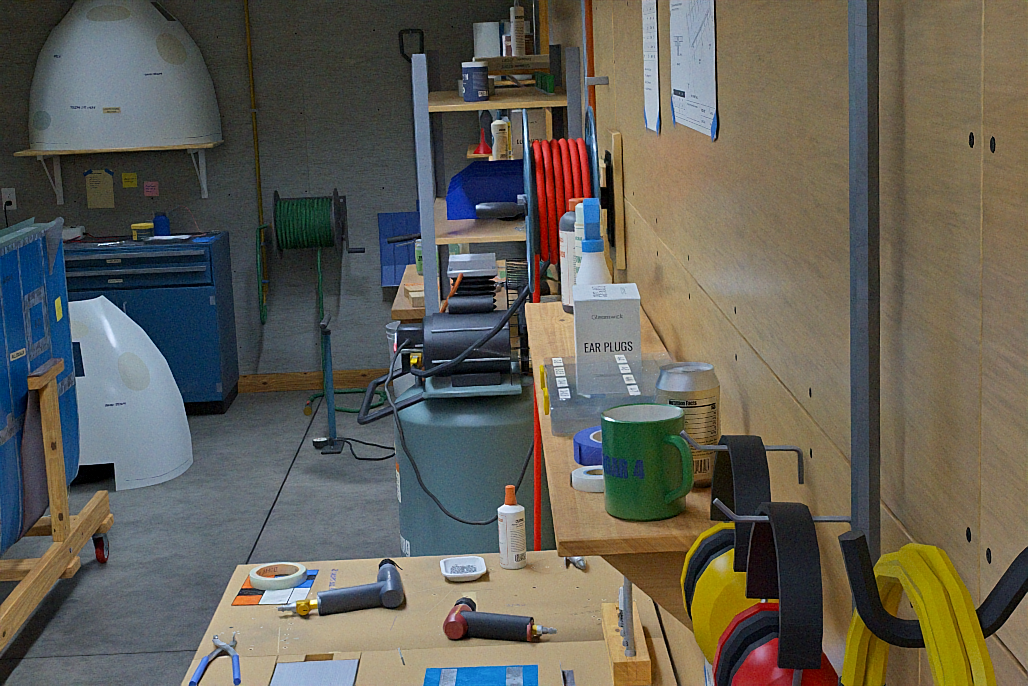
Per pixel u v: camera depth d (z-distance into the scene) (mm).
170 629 5310
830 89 1185
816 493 1309
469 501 4045
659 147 2420
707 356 1965
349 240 8733
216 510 6648
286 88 8585
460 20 8537
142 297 8204
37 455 5425
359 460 7340
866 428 995
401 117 8622
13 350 5231
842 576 1221
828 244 1217
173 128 8334
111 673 4957
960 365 881
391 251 8702
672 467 1573
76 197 8669
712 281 1888
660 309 2515
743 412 1689
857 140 966
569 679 2434
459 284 4264
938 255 915
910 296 981
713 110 1796
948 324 901
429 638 2626
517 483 3879
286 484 6994
